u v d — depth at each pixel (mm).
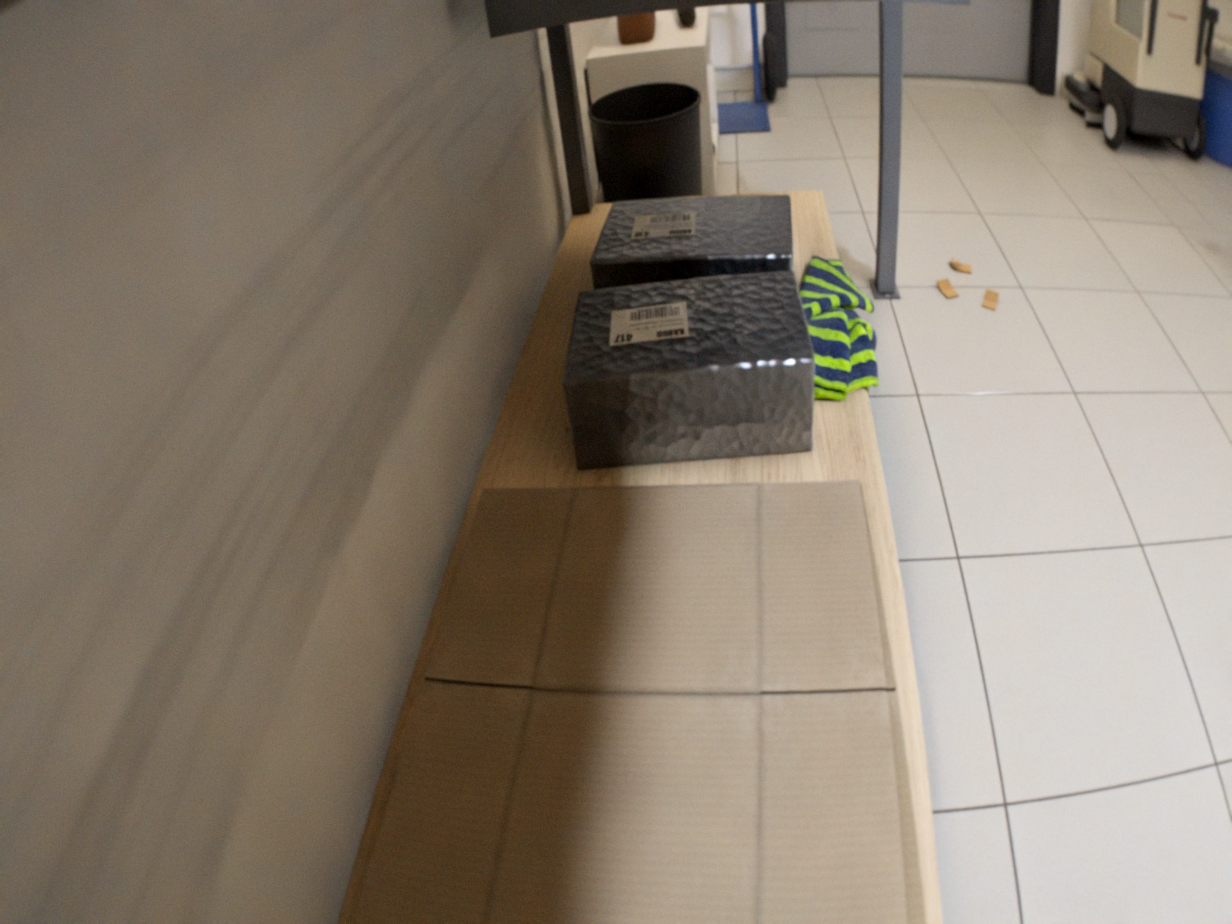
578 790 592
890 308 1408
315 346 610
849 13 2412
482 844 566
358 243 682
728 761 590
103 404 363
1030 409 1140
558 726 638
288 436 568
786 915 490
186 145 428
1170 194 1668
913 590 935
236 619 490
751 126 2220
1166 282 1355
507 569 779
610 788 590
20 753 278
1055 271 1435
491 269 1064
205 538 460
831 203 1774
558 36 1269
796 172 1936
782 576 717
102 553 359
